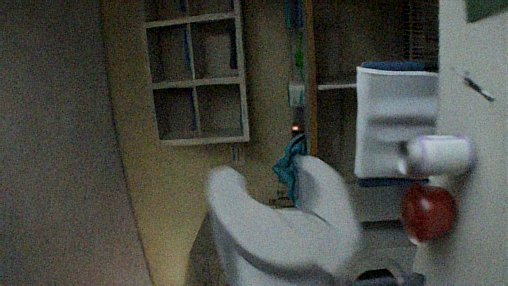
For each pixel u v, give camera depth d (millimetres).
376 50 2202
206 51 2318
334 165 2475
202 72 2295
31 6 1500
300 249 158
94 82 2253
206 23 2251
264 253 158
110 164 2481
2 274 1250
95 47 2246
